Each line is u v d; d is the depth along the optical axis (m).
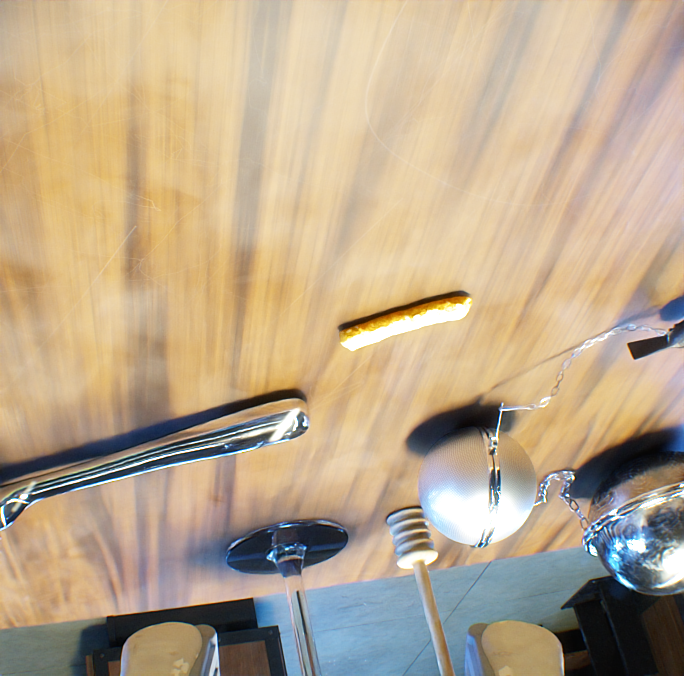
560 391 0.404
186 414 0.358
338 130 0.251
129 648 0.134
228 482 0.413
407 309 0.326
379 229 0.289
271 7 0.214
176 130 0.239
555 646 0.132
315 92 0.238
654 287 0.349
